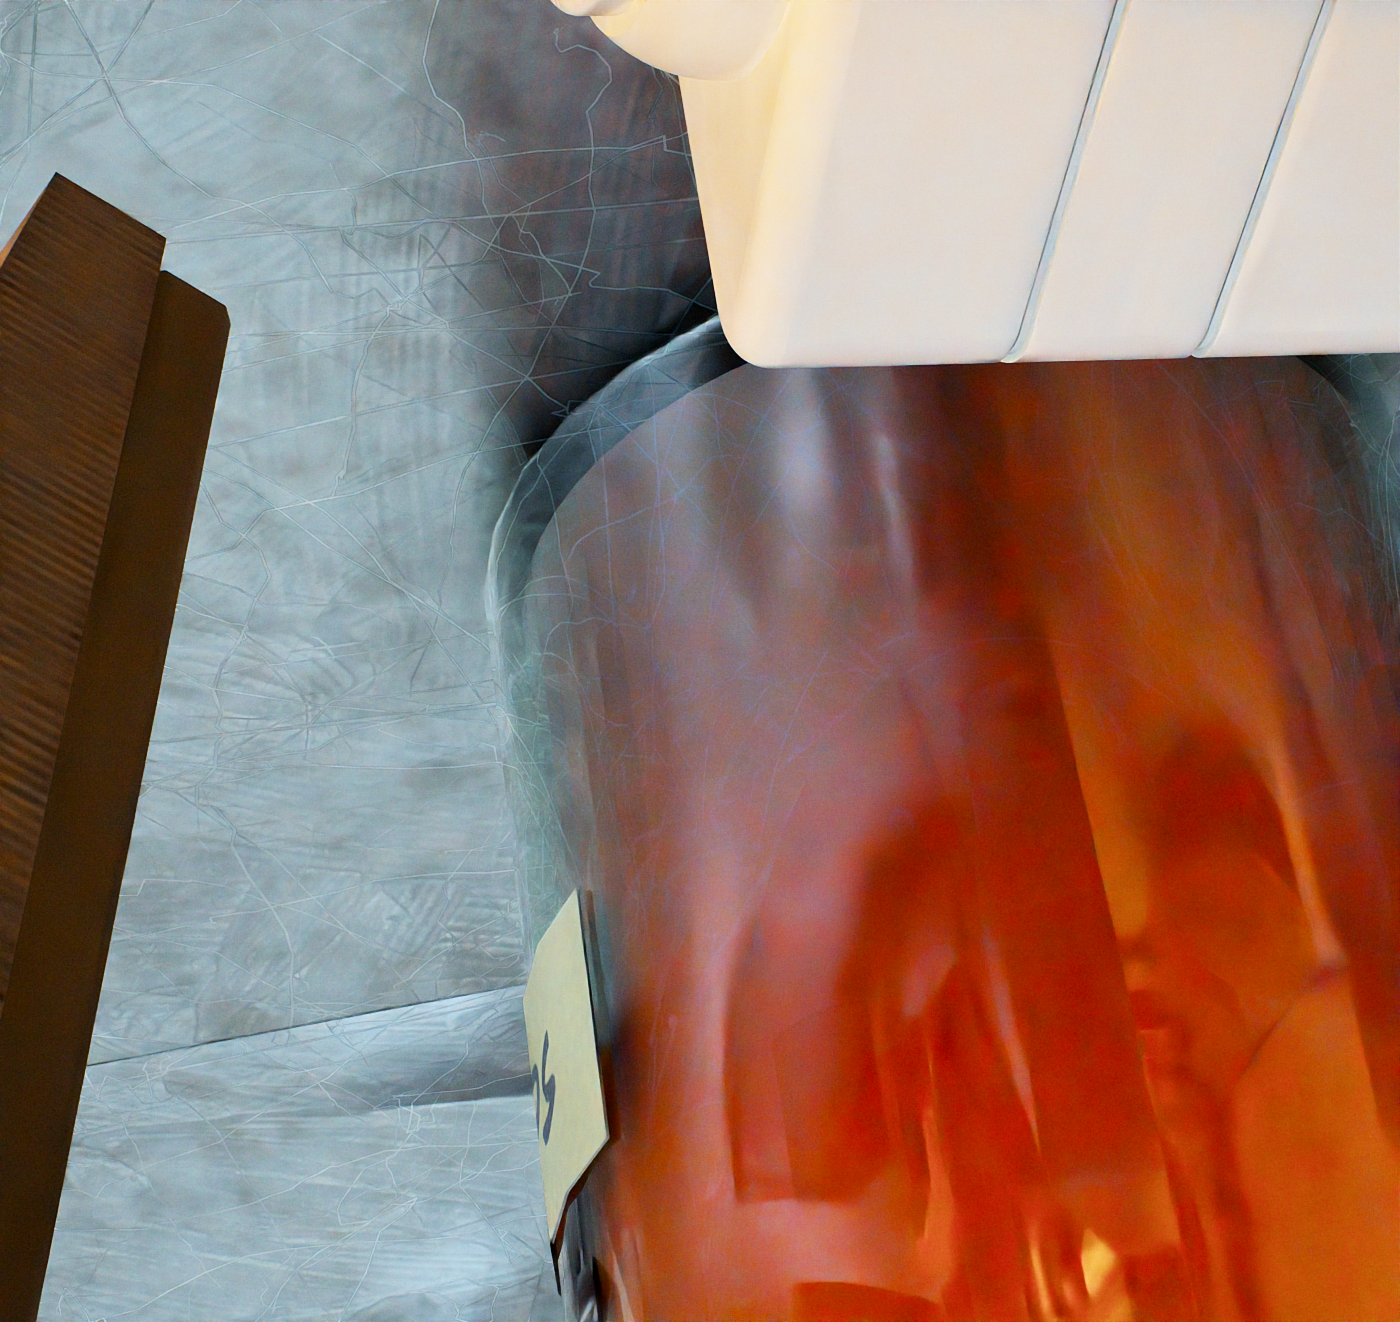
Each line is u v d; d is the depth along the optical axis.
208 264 0.324
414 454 0.348
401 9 0.303
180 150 0.313
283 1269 0.583
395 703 0.379
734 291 0.222
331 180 0.318
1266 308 0.224
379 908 0.408
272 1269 0.583
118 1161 0.567
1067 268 0.219
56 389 0.075
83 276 0.079
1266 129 0.211
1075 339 0.224
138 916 0.404
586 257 0.329
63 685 0.067
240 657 0.369
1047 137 0.210
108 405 0.075
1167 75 0.207
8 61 0.302
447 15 0.304
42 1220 0.058
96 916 0.065
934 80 0.205
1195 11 0.203
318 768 0.386
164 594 0.073
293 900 0.405
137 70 0.305
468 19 0.305
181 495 0.076
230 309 0.329
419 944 0.415
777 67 0.208
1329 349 0.228
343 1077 0.557
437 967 0.419
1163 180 0.214
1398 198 0.217
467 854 0.402
